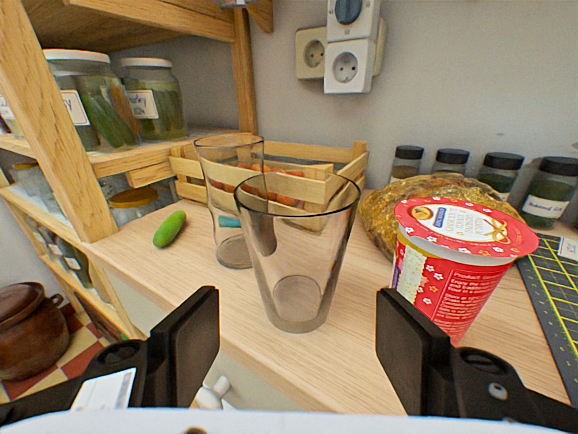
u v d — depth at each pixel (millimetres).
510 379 51
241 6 299
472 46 324
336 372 168
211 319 95
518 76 313
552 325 193
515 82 317
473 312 137
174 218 334
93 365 55
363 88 346
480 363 58
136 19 329
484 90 335
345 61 345
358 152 410
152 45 635
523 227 130
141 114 426
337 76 371
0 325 835
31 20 422
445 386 58
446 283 128
